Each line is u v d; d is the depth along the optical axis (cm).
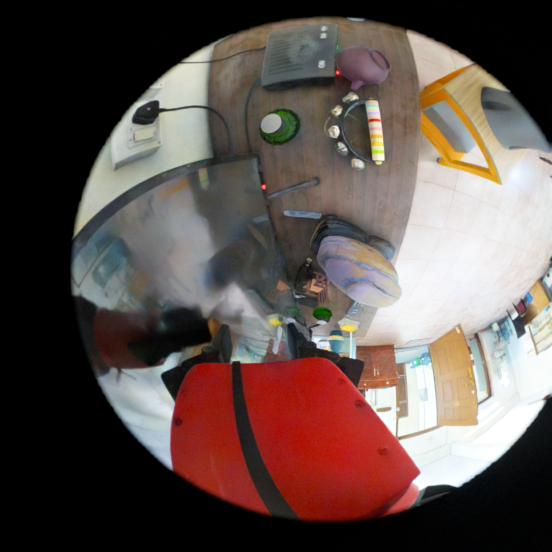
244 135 18.1
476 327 218.8
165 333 5.8
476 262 95.5
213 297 12.3
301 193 28.0
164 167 9.9
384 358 225.9
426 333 212.4
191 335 8.6
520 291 118.4
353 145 20.3
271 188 27.3
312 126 17.9
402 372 386.1
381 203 28.0
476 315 172.4
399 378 371.7
